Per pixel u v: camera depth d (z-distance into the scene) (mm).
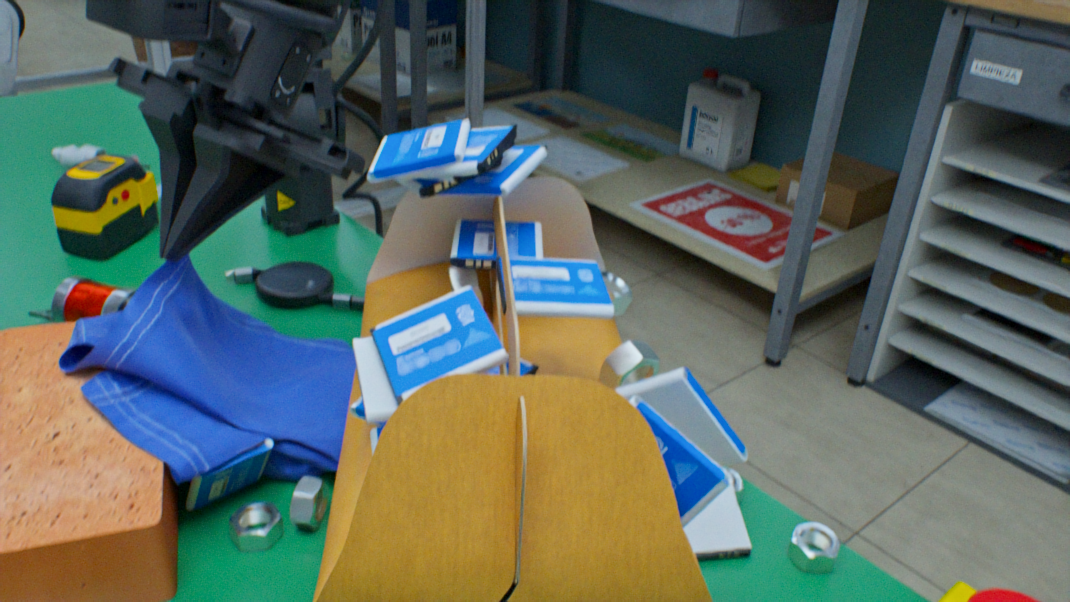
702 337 2164
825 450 1804
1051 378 1707
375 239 792
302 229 792
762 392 1973
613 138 2868
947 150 1747
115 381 493
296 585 445
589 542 293
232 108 482
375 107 3587
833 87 1735
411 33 2801
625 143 2832
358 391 410
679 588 300
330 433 510
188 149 490
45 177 871
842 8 1674
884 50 2375
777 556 481
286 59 481
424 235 478
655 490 294
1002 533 1621
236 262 740
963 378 1847
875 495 1693
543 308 348
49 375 504
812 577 469
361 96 3705
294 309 679
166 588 428
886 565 1535
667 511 295
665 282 2404
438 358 333
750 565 474
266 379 556
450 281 444
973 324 1857
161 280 498
